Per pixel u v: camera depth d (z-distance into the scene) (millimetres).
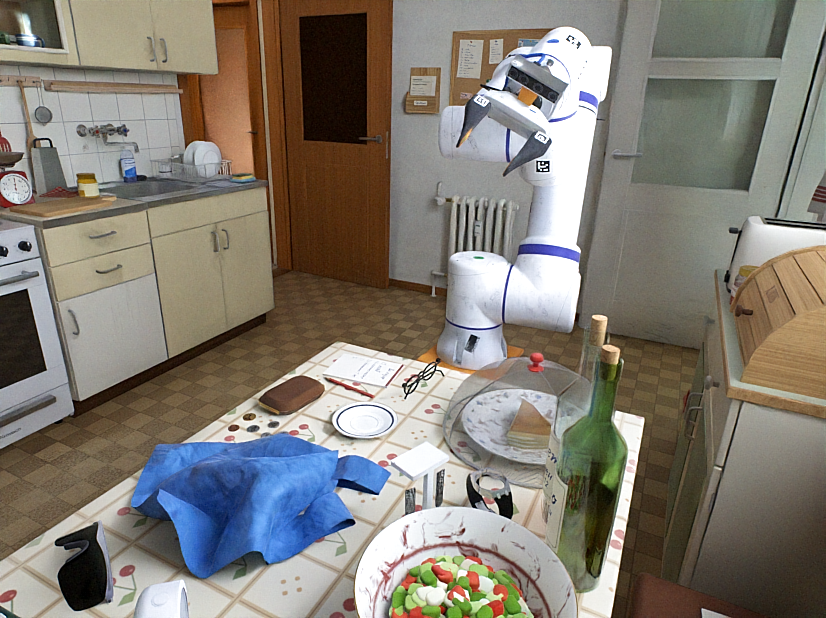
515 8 3061
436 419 1005
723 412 1020
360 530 742
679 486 1509
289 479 718
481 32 3168
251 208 2924
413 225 3783
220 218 2737
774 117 2598
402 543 644
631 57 2768
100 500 784
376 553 612
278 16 3657
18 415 2016
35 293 2020
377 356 1243
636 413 2445
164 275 2494
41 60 2120
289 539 720
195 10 2706
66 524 739
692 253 2936
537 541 622
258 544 638
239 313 2991
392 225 3859
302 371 1167
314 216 4007
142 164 2950
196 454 876
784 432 933
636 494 1937
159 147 3026
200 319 2742
